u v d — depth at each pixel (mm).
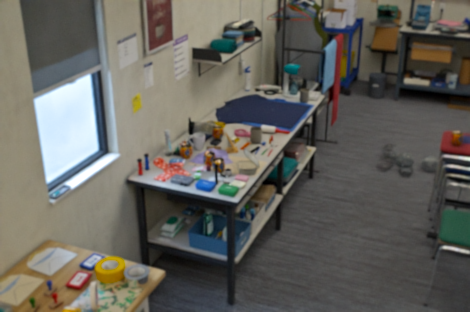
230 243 3402
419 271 3915
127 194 3553
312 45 5290
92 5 3016
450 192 4944
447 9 7129
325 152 5700
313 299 3645
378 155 5636
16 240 2677
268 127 4122
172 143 3972
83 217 3152
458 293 3701
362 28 7579
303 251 4131
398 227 4428
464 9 7053
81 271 2605
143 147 3649
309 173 5157
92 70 3084
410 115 6645
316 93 4854
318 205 4737
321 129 6252
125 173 3493
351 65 7641
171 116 3943
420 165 5431
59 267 2653
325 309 3558
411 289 3737
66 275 2606
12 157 2569
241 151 3851
